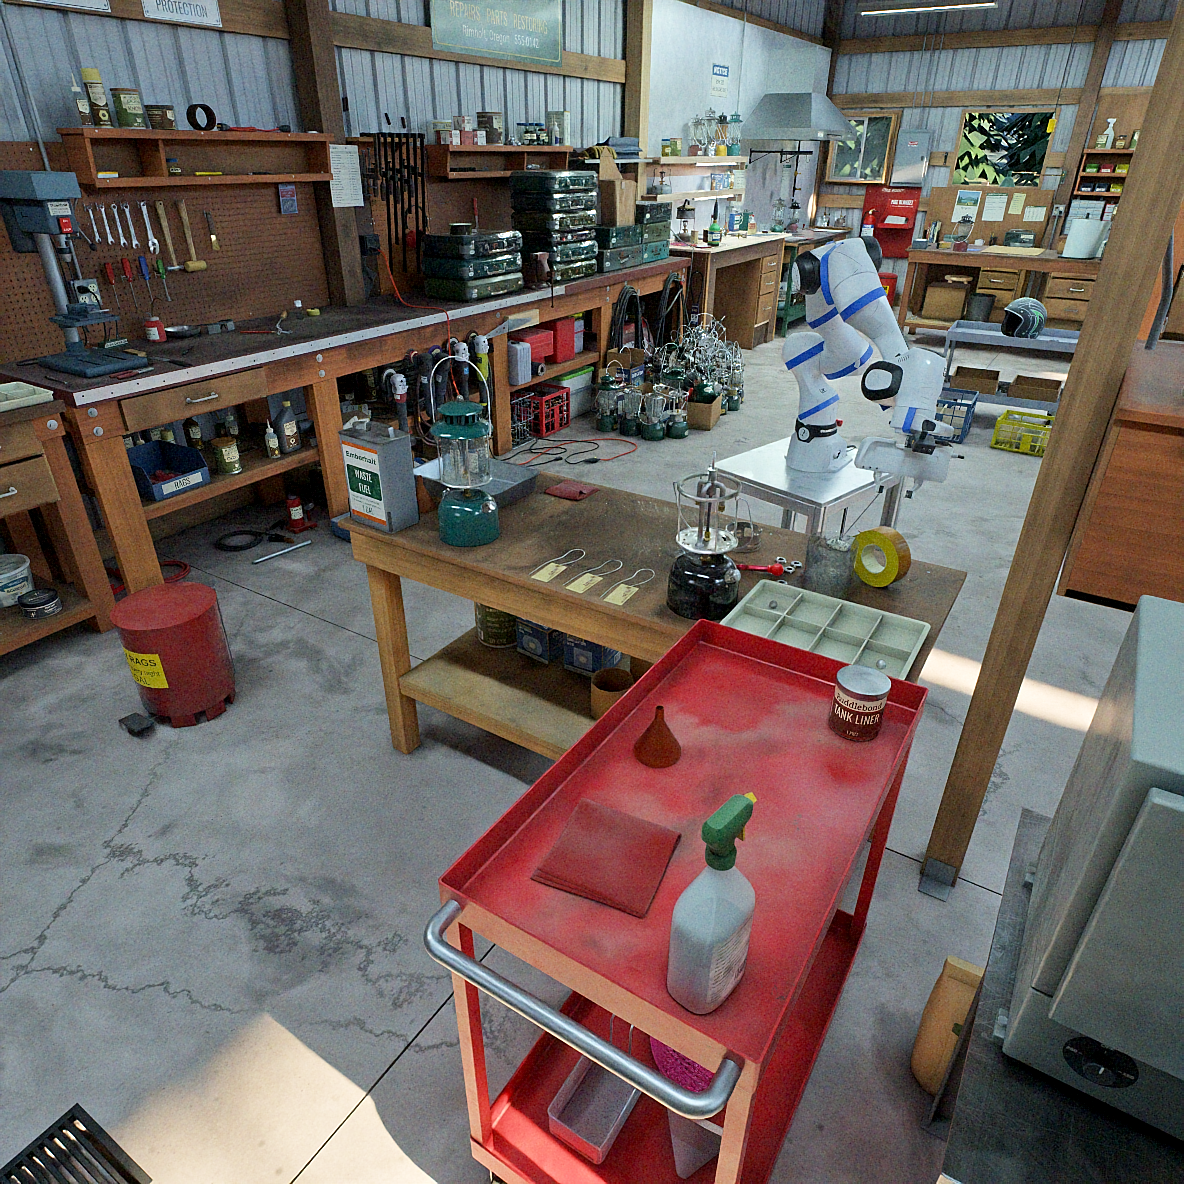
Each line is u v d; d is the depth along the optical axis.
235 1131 1.565
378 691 2.834
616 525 2.150
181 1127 1.571
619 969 0.991
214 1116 1.589
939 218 9.326
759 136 7.654
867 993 1.831
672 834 1.166
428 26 4.509
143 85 3.354
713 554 1.655
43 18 3.008
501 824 1.144
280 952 1.913
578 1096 1.454
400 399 4.024
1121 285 1.389
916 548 3.889
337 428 3.862
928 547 3.899
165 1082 1.646
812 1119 1.592
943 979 1.536
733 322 7.704
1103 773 0.788
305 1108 1.603
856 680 1.360
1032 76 8.395
